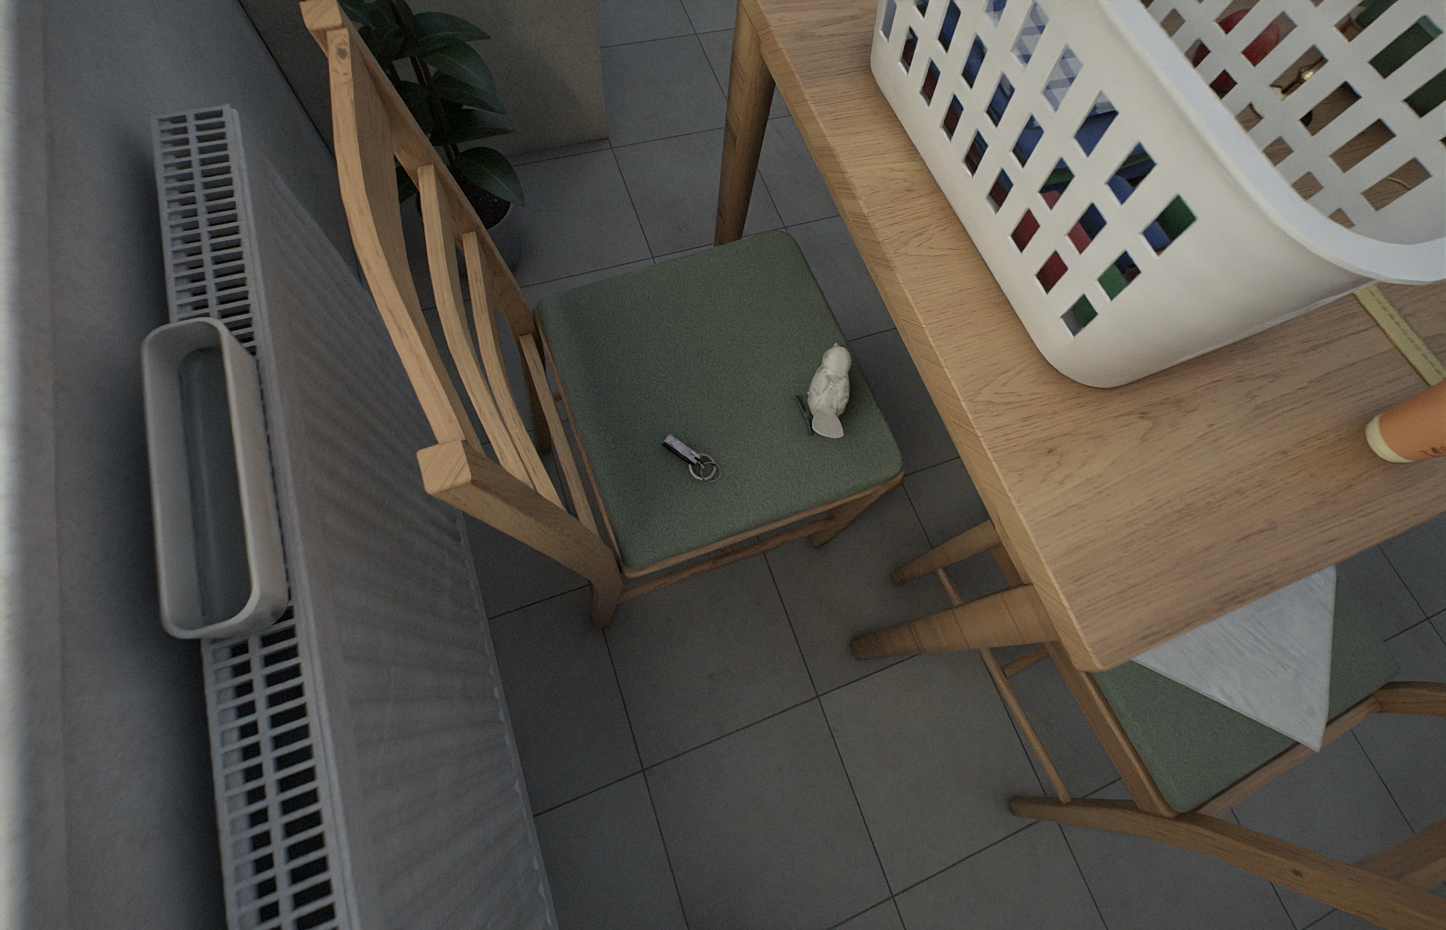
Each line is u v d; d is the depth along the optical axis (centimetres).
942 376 60.9
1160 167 42.1
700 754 113.4
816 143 71.3
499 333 137.6
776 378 88.6
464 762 72.7
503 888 73.0
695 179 159.1
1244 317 44.0
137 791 41.0
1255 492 59.5
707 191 158.3
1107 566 55.0
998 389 60.0
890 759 117.0
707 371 87.7
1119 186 63.2
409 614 69.4
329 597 51.8
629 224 151.8
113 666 42.1
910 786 115.8
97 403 47.7
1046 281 61.2
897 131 70.3
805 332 91.9
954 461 140.3
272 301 58.2
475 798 72.7
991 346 61.7
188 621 43.7
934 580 130.1
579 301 89.1
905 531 133.1
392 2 96.9
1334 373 65.8
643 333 88.5
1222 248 40.2
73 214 51.3
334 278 80.3
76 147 54.2
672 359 87.7
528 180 152.7
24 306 36.9
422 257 141.8
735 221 121.1
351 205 41.8
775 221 157.5
